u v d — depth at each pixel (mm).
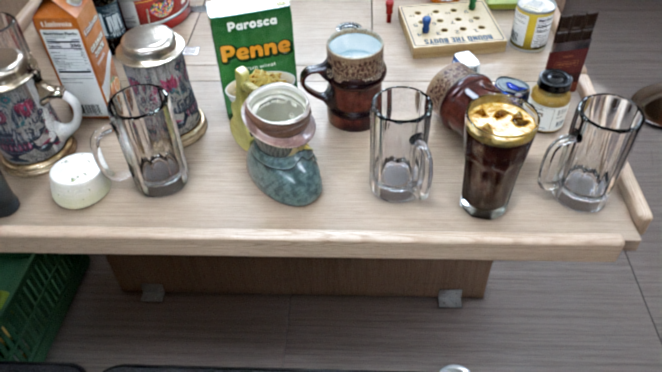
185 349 1478
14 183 879
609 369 1408
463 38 1086
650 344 1452
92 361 1462
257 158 811
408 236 762
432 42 1079
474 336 1481
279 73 926
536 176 859
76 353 1479
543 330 1488
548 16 1041
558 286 1581
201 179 874
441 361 1435
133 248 794
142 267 1527
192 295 1594
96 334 1516
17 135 845
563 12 2616
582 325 1495
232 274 1532
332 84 888
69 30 866
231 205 835
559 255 767
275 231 774
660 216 1748
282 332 1505
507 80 979
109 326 1532
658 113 2091
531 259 775
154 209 833
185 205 837
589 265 1628
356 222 805
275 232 773
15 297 1334
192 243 781
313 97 1010
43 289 1453
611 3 2661
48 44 885
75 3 861
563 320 1507
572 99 986
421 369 1422
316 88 1028
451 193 839
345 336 1492
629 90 2193
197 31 1178
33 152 869
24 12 1209
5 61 801
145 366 975
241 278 1543
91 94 948
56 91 837
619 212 805
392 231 769
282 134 753
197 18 1217
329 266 1491
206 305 1570
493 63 1068
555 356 1436
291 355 1458
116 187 867
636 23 2532
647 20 2547
